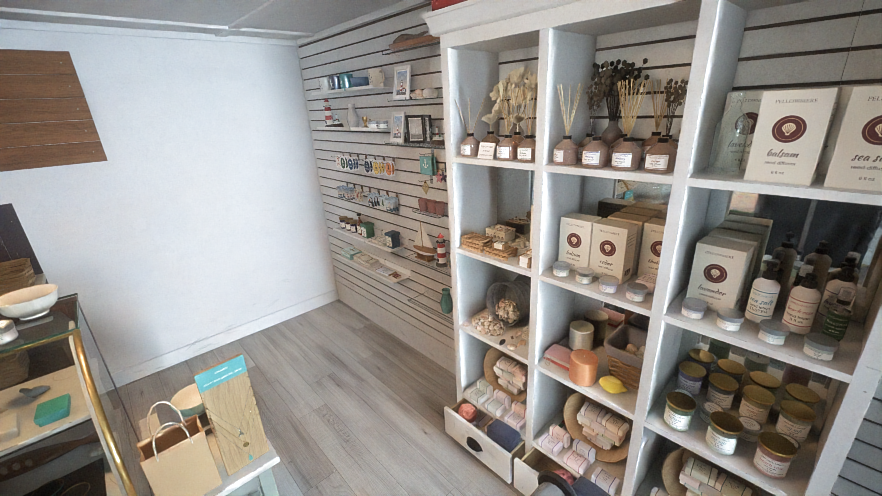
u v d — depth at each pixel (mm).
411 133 2106
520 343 1674
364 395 2445
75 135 2214
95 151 2287
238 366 1061
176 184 2615
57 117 2149
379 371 2660
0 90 1989
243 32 2463
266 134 2935
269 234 3122
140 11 1928
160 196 2569
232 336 3090
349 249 3071
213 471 1064
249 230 3008
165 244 2649
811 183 853
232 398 1069
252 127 2858
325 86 2598
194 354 2924
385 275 2685
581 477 1519
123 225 2470
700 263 1116
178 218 2667
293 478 1916
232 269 2987
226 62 2654
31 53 2032
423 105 2110
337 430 2189
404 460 1982
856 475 1150
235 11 2019
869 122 753
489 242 1663
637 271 1392
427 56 1986
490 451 1750
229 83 2694
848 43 930
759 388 1244
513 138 1716
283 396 2472
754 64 1064
